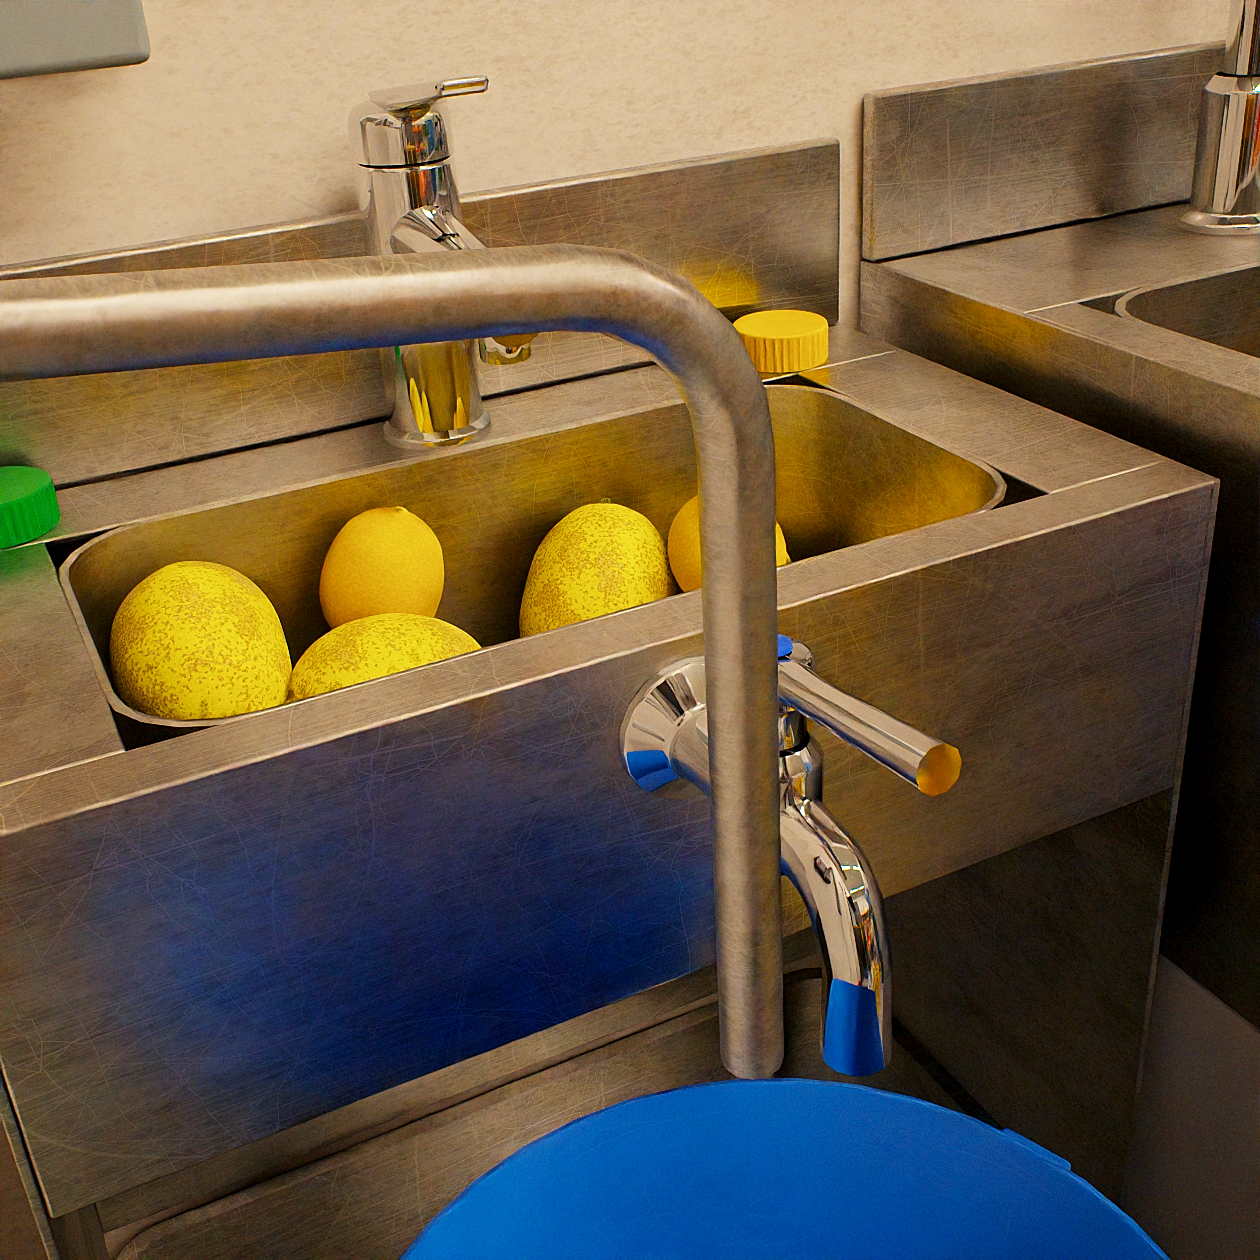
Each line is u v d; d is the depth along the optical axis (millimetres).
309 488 672
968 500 658
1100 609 614
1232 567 650
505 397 761
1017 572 584
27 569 605
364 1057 533
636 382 770
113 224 663
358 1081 536
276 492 666
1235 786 682
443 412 696
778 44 772
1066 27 847
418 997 533
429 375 687
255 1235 897
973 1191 561
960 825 628
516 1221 556
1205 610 671
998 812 635
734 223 785
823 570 562
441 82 573
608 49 733
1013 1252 556
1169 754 672
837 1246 597
